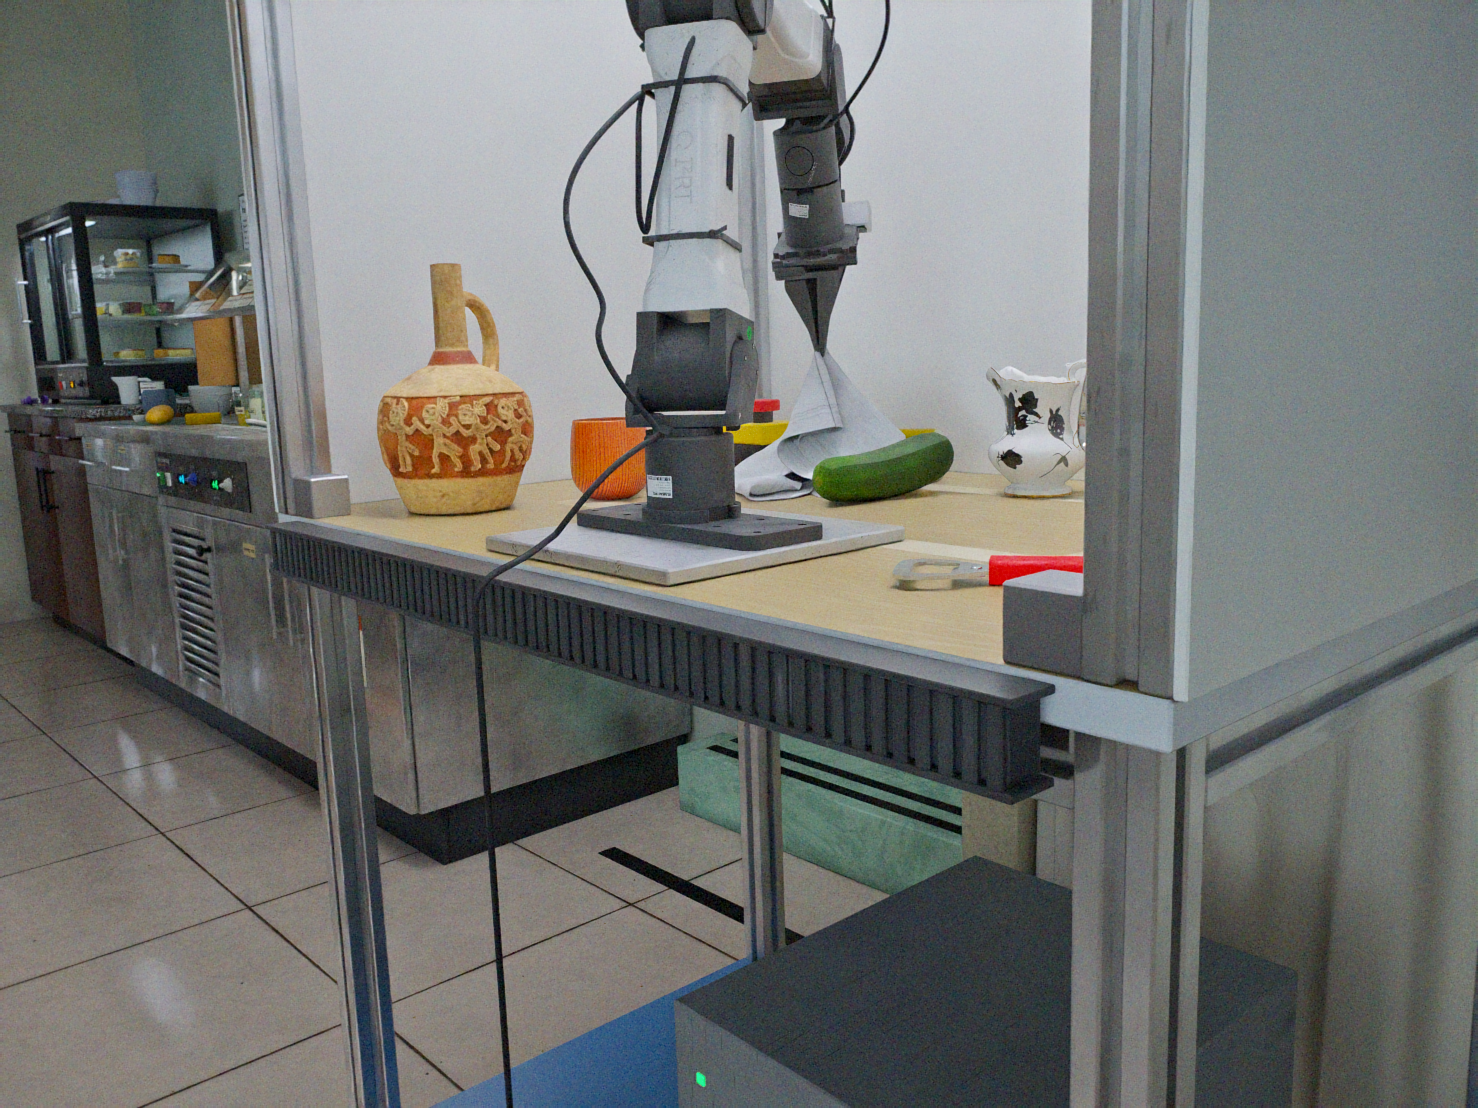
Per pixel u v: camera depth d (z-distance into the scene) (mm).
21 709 3695
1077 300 1134
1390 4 504
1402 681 636
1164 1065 502
